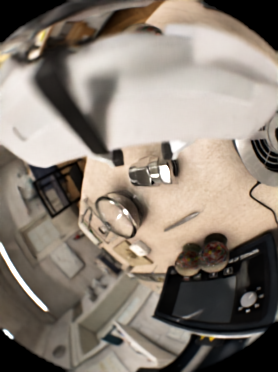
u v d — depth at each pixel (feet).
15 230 6.296
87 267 8.033
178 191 0.769
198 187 0.670
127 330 1.233
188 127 0.195
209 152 0.541
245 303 0.197
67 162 8.457
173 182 0.577
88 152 0.255
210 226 0.728
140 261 1.612
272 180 0.244
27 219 7.604
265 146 0.254
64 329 2.152
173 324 0.480
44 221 9.034
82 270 7.668
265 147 0.254
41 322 2.301
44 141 0.184
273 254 0.264
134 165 0.713
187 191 0.729
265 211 0.417
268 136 0.198
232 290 0.374
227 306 0.302
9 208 6.898
